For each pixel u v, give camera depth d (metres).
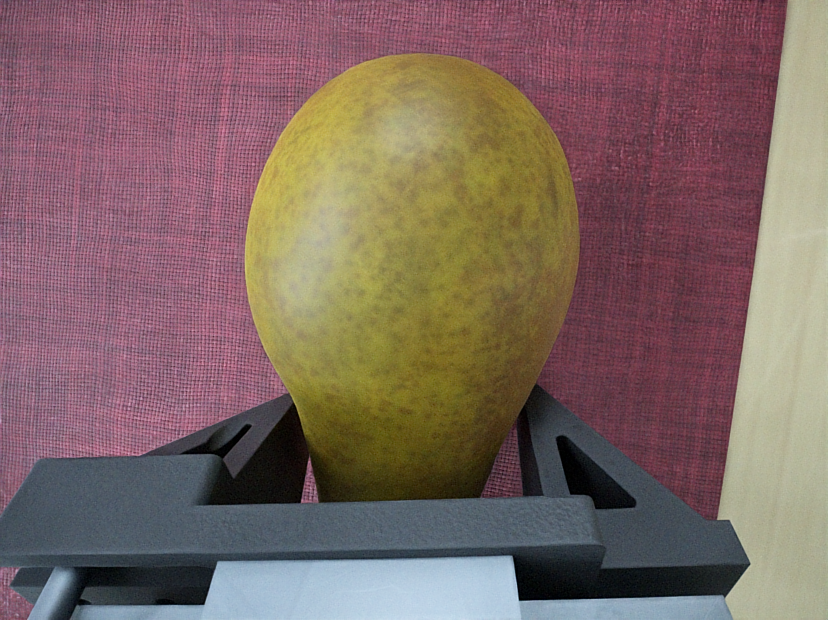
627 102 0.147
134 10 0.153
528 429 0.112
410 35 0.149
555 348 0.153
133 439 0.161
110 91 0.154
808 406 0.152
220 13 0.151
